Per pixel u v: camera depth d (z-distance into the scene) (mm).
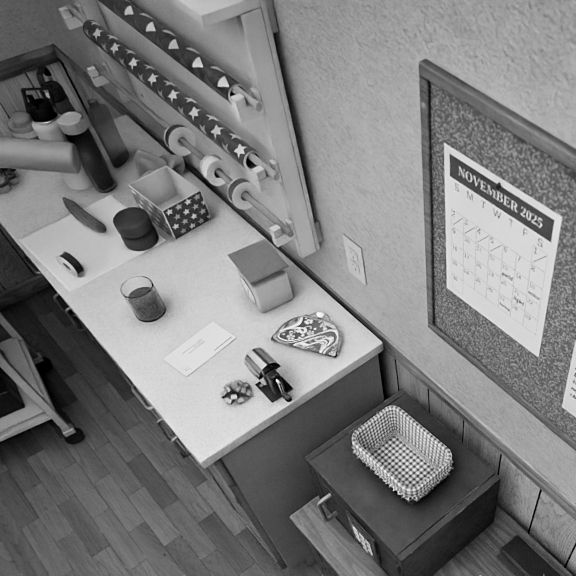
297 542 2015
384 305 1506
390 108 1025
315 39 1067
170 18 1374
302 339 1579
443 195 1041
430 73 880
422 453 1452
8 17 2188
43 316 2798
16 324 2769
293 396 1501
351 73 1048
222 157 1640
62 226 1795
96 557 2209
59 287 1668
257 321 1625
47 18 2188
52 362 2663
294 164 1332
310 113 1227
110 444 2456
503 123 833
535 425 1299
